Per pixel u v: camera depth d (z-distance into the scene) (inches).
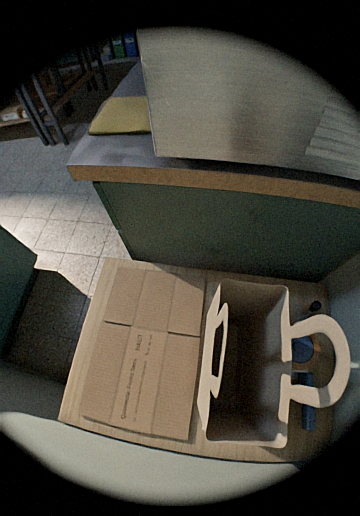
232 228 18.48
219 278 23.99
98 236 53.73
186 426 17.74
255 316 18.65
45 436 14.72
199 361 20.38
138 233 21.84
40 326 44.37
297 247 19.34
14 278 41.62
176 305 22.62
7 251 39.06
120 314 22.54
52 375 39.88
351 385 16.27
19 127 83.29
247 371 18.35
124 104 17.22
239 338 21.09
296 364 17.77
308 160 11.56
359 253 18.25
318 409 17.63
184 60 8.16
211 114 10.33
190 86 9.21
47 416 19.33
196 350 20.57
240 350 20.59
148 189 15.80
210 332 14.98
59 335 43.36
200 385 18.30
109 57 110.20
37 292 47.94
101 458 13.76
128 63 106.87
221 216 17.26
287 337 11.73
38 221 57.33
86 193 60.66
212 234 19.82
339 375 6.83
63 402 19.21
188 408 18.39
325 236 17.07
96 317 22.82
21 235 55.62
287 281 23.37
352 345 17.43
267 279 23.61
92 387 19.52
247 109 9.74
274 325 13.91
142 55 8.13
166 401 18.75
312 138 10.28
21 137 78.82
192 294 23.05
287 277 25.45
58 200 60.28
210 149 12.27
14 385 26.49
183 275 24.09
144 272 24.52
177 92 9.57
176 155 13.06
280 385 11.44
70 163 14.64
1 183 66.48
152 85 9.40
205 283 23.68
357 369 16.04
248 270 25.49
